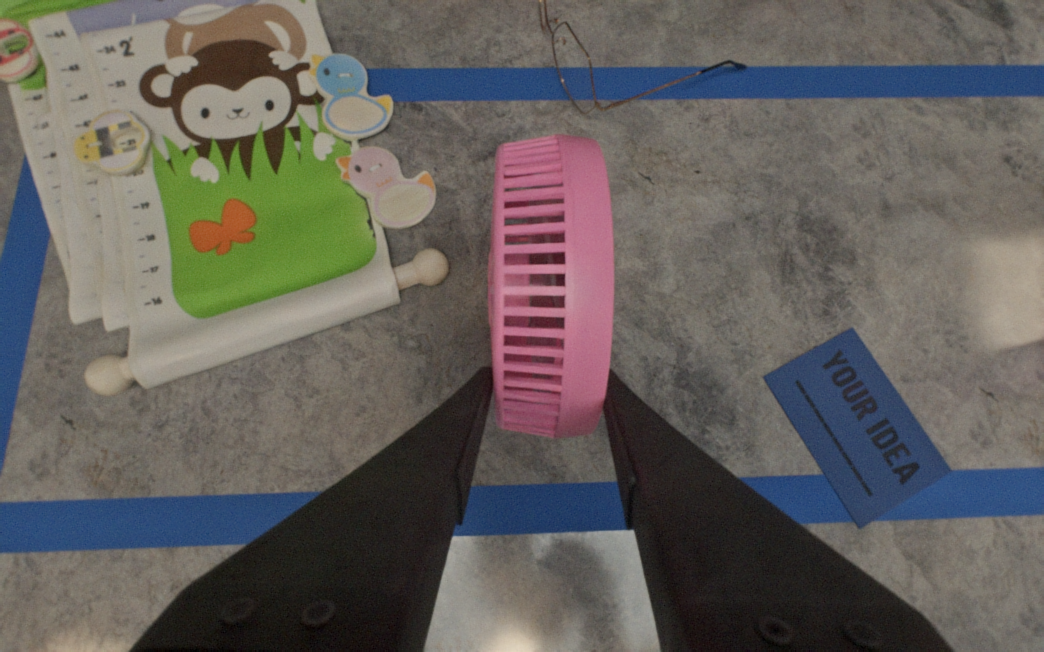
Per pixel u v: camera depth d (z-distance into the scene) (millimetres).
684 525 97
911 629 74
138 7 409
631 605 334
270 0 413
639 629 331
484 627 329
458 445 129
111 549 334
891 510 352
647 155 413
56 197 381
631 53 436
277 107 405
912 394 372
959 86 436
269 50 414
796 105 428
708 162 413
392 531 94
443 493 108
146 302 354
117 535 336
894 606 78
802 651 70
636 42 439
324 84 401
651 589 95
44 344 365
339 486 109
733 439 361
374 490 108
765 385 371
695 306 384
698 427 362
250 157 391
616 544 343
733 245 396
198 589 81
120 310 353
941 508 353
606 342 151
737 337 379
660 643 87
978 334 384
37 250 381
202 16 409
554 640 328
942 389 373
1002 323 386
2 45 400
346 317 360
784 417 365
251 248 371
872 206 407
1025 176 417
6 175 395
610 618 332
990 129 427
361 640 72
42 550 333
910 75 438
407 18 439
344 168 384
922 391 372
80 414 354
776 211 404
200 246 374
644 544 102
